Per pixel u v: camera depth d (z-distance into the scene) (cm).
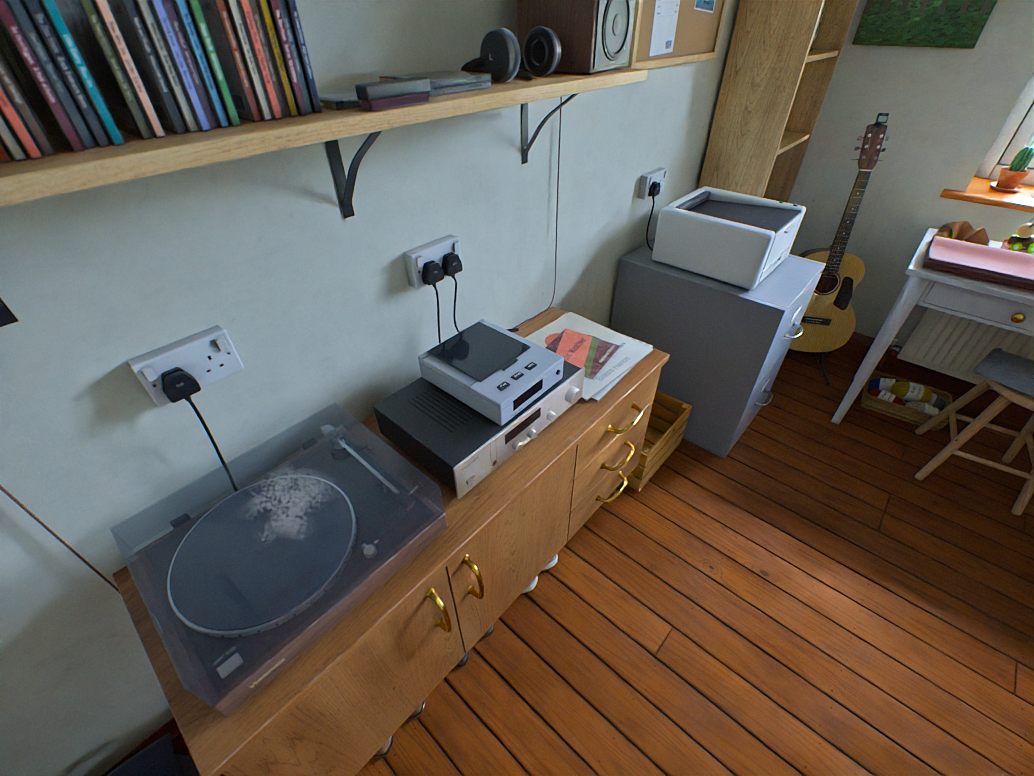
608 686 127.1
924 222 198.1
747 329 156.9
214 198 72.1
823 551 157.6
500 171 115.1
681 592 147.5
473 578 99.4
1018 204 173.8
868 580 149.2
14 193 39.1
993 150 193.7
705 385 179.4
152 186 65.8
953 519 166.4
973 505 170.8
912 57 176.7
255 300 83.6
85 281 64.6
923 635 135.7
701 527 165.9
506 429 95.4
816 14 151.8
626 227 175.6
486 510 92.3
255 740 64.4
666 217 162.1
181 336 76.9
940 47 170.6
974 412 210.1
